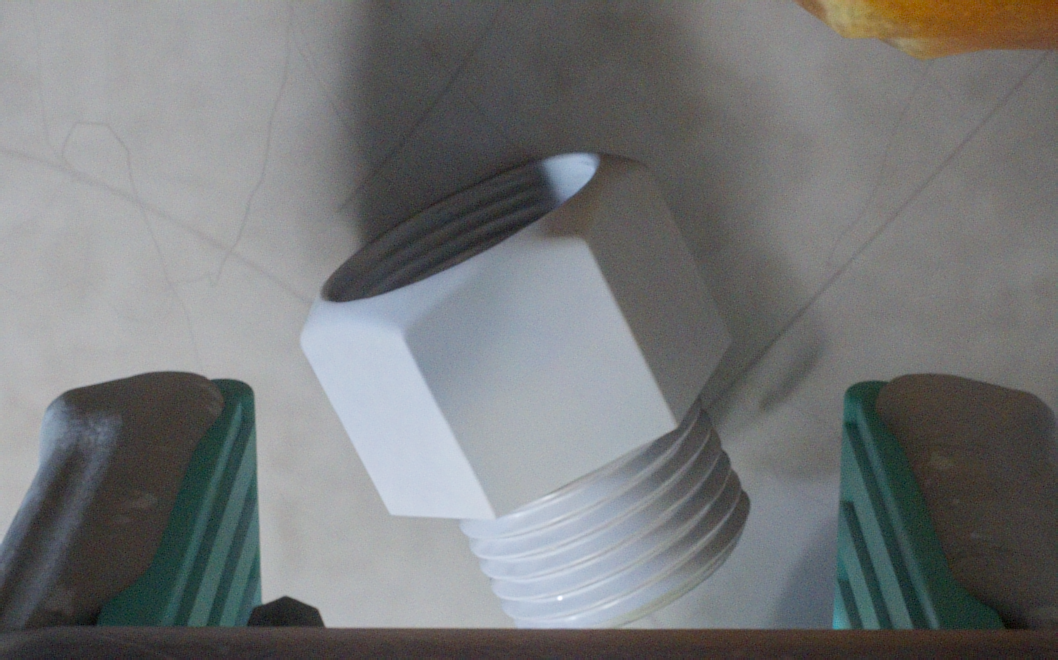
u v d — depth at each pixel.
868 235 0.222
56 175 0.213
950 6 0.181
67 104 0.212
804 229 0.221
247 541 0.176
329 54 0.213
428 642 0.068
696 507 0.204
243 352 0.218
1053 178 0.223
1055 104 0.222
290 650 0.067
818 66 0.218
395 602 0.224
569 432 0.196
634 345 0.195
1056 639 0.068
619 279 0.196
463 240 0.216
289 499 0.221
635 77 0.217
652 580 0.203
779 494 0.226
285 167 0.215
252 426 0.178
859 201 0.221
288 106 0.214
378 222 0.217
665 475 0.202
